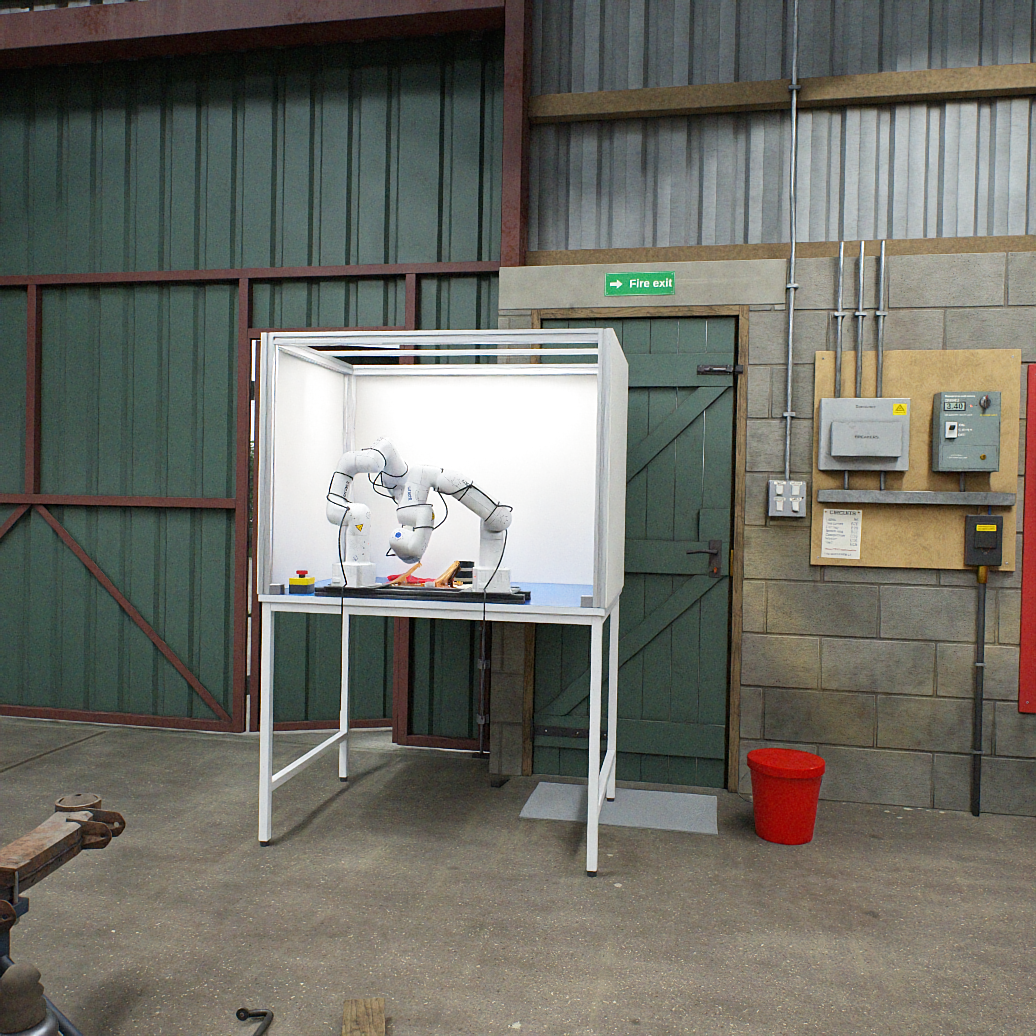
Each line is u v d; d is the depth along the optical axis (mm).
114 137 4791
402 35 4351
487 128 4427
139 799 3674
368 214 4527
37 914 2663
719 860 3168
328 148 4564
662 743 3965
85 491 4847
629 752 4015
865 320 3782
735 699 3902
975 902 2872
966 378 3693
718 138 4085
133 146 4792
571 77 4212
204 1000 2230
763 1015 2214
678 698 3972
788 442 3820
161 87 4739
